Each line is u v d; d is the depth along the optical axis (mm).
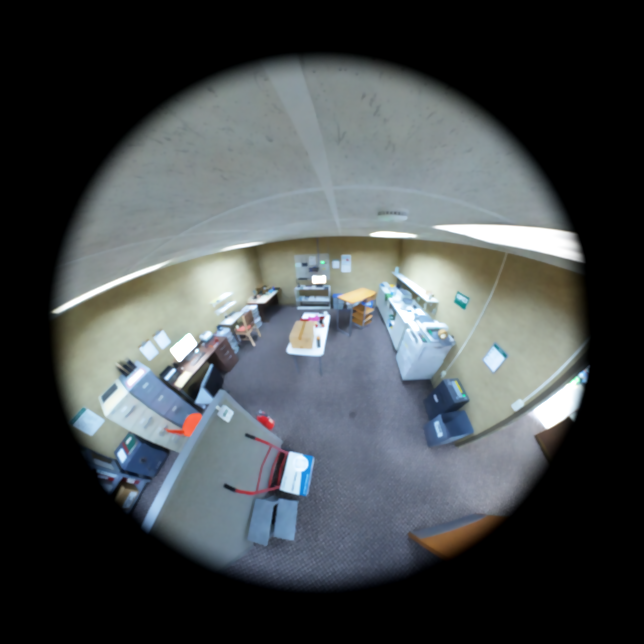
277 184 211
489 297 1022
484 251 1006
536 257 370
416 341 1964
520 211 102
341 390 2285
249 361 2961
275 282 4965
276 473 1209
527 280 546
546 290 379
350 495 970
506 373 749
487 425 801
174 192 116
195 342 2368
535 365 461
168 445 1042
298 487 946
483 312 1125
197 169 94
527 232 157
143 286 1271
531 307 530
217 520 339
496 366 886
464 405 1239
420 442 1345
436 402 1516
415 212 408
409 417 1697
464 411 1180
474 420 1002
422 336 1831
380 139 86
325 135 87
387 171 159
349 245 3886
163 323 1669
